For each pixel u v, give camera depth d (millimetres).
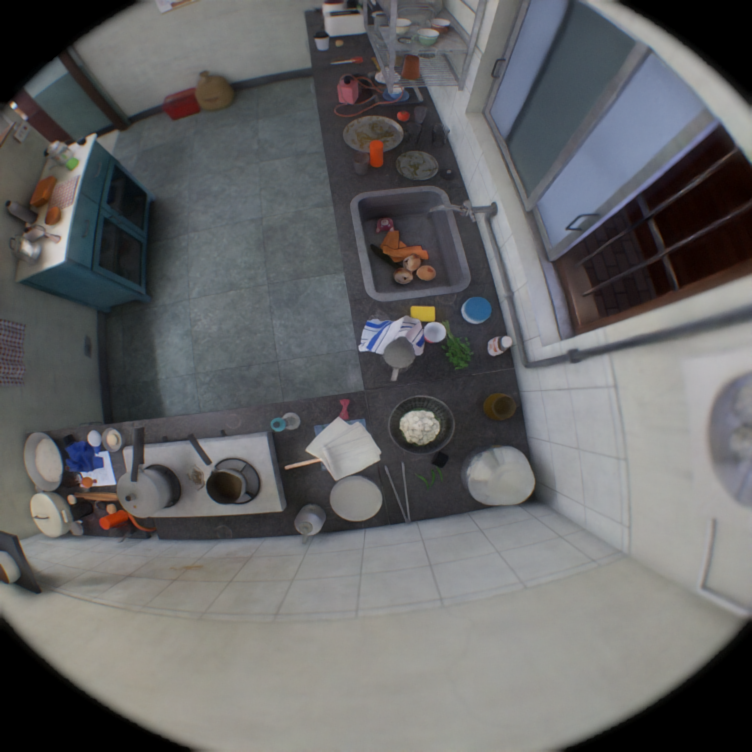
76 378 1899
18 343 1373
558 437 1111
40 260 1397
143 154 2445
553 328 1146
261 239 2334
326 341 2255
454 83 1230
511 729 273
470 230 1478
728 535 404
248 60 2184
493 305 1441
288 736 302
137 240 2131
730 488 416
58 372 1739
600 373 829
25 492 1263
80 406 1894
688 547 513
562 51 622
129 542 1282
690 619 373
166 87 2213
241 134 2447
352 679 482
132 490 1086
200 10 1392
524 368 1319
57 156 1355
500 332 1428
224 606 779
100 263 1910
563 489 1103
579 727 211
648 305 753
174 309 2282
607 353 786
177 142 2451
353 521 1346
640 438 699
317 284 2296
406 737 301
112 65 1631
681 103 395
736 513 379
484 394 1401
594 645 438
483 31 813
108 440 1327
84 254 1565
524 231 1185
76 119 2091
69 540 1226
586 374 897
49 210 1425
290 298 2286
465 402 1398
